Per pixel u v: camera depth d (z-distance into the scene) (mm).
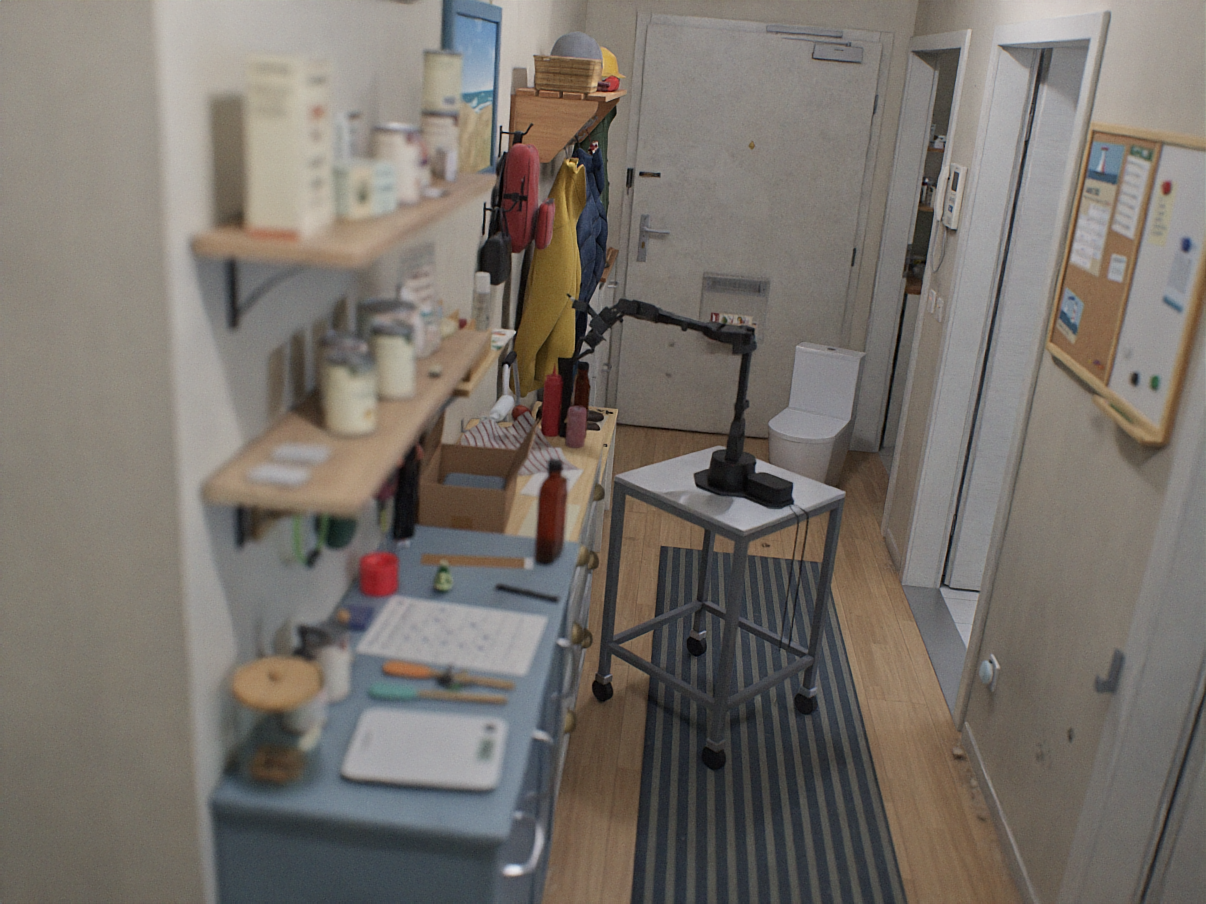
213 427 1404
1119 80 2589
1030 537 2916
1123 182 2475
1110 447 2446
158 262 1235
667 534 4605
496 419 3197
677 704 3380
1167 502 2106
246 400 1506
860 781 3073
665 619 3473
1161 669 2167
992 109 3719
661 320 3045
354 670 1833
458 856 1504
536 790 2132
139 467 1318
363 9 1843
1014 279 3895
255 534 1558
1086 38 2795
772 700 3440
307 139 1286
